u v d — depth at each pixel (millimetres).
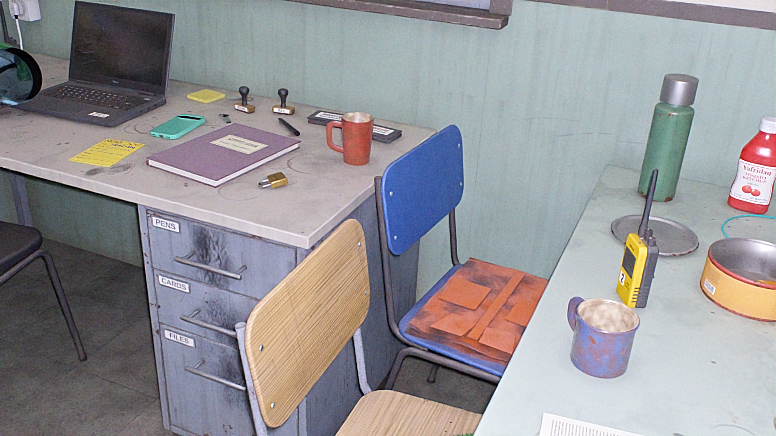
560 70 1792
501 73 1855
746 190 1584
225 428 1783
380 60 1979
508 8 1779
